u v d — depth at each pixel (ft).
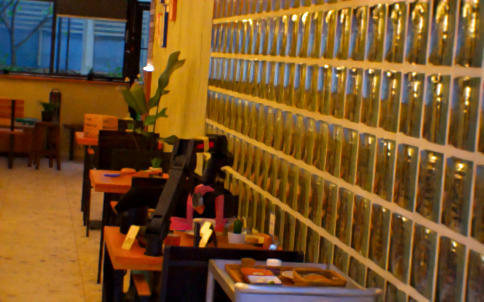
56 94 48.532
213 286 12.106
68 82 49.474
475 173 8.781
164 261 12.270
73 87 49.532
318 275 11.229
